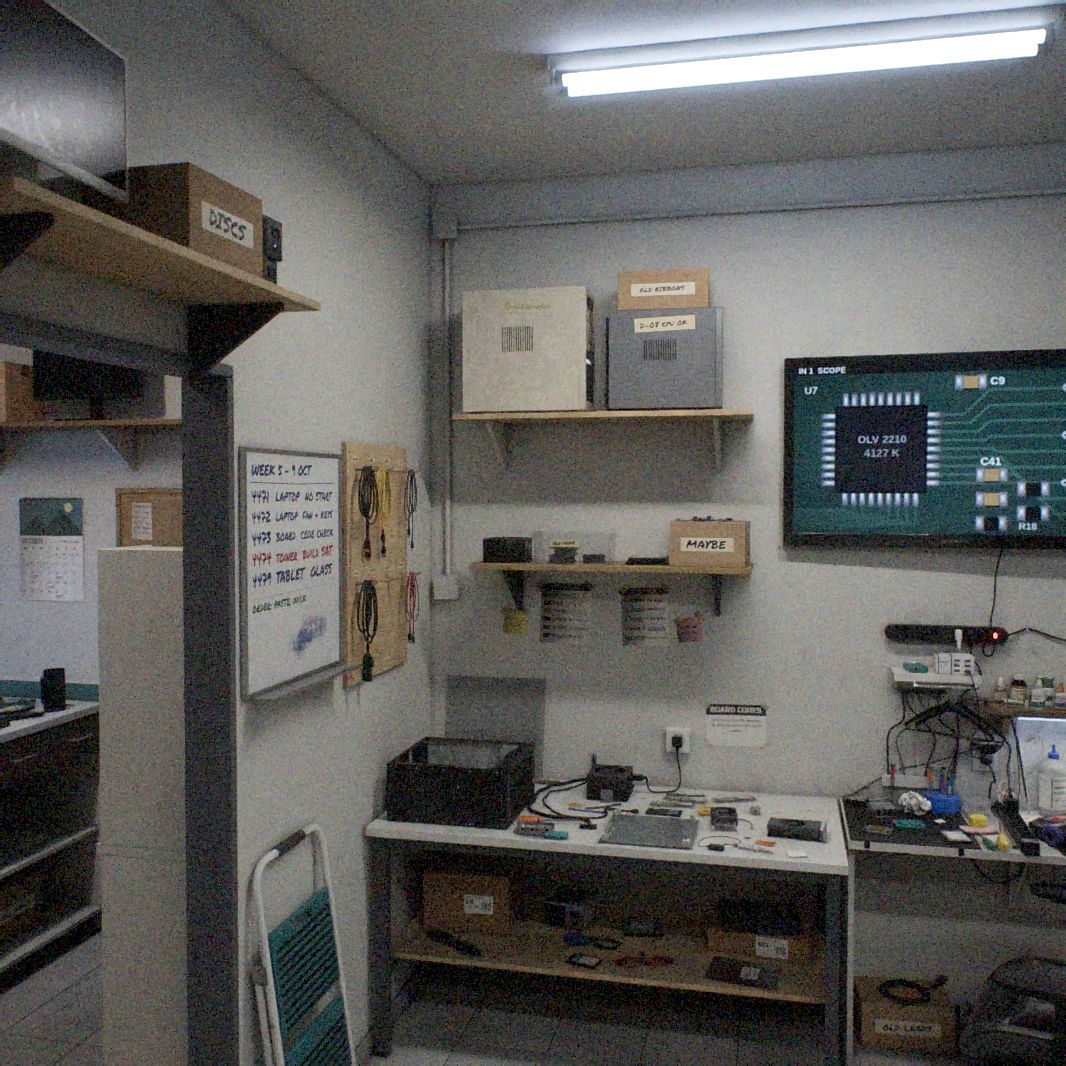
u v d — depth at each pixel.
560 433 3.806
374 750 3.400
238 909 2.550
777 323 3.618
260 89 2.625
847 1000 3.225
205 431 2.474
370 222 3.333
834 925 3.003
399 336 3.593
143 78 2.145
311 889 2.948
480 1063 3.304
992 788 3.501
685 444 3.703
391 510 3.483
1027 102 3.053
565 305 3.562
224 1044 2.513
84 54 1.770
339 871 3.136
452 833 3.238
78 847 4.304
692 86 2.934
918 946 3.573
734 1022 3.560
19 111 1.604
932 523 3.463
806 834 3.182
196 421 2.479
